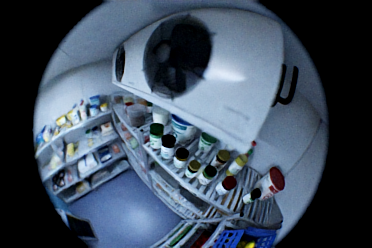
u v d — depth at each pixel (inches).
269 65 3.22
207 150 26.60
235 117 6.67
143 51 10.33
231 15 2.40
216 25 3.87
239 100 5.97
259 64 3.74
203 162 24.43
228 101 6.60
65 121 21.76
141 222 38.78
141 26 7.72
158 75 12.22
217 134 8.11
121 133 51.52
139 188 62.03
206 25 4.38
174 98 10.28
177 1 2.39
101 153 50.34
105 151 52.87
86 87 30.92
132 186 61.59
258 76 4.23
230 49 4.57
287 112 12.53
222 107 7.12
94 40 6.08
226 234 7.40
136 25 6.98
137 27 7.78
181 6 3.31
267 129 18.43
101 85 39.28
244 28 2.71
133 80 14.93
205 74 6.88
